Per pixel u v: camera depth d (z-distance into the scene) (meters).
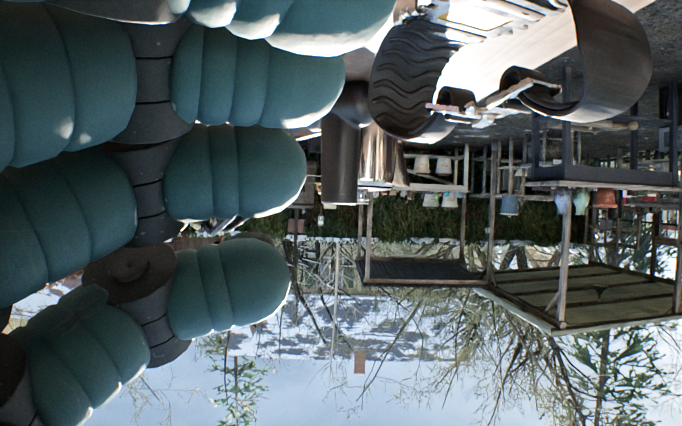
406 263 7.854
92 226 0.051
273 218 7.950
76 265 0.052
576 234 8.363
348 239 8.009
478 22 0.243
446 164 7.423
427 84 0.307
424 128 0.265
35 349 0.051
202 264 0.066
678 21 1.911
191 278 0.064
